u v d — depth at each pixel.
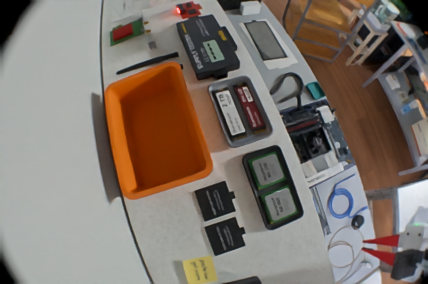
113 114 0.249
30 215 0.095
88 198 0.186
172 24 0.340
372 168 1.493
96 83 0.290
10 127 0.093
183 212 0.268
